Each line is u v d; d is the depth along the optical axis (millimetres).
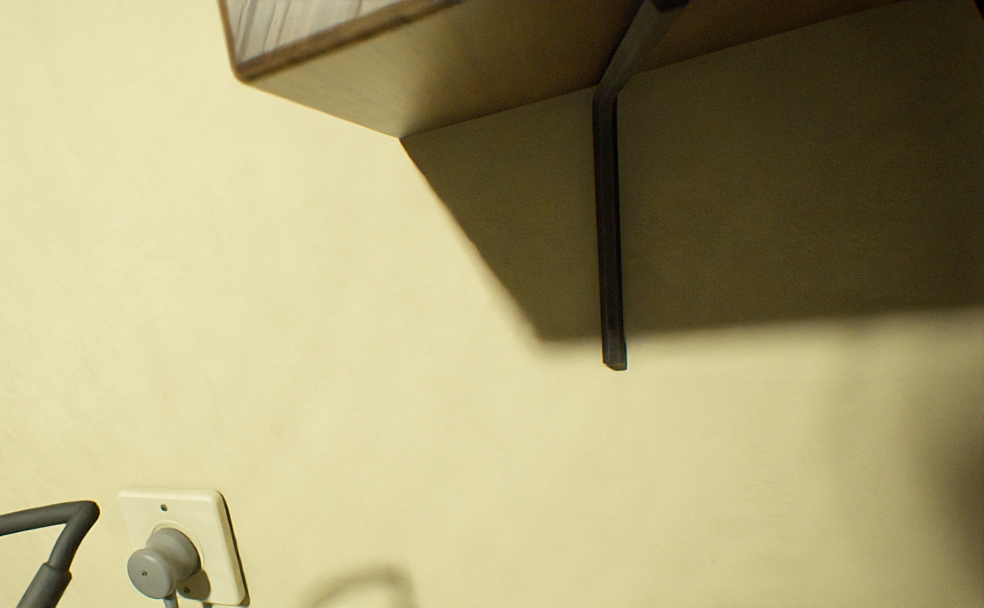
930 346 189
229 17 109
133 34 278
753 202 196
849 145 182
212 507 342
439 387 267
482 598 293
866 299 192
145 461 370
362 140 247
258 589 362
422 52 116
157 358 338
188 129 281
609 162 204
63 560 156
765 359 209
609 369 233
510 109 219
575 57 149
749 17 146
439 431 274
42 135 322
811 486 215
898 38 170
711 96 192
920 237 181
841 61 177
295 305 287
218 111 271
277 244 280
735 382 215
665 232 210
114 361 354
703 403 222
